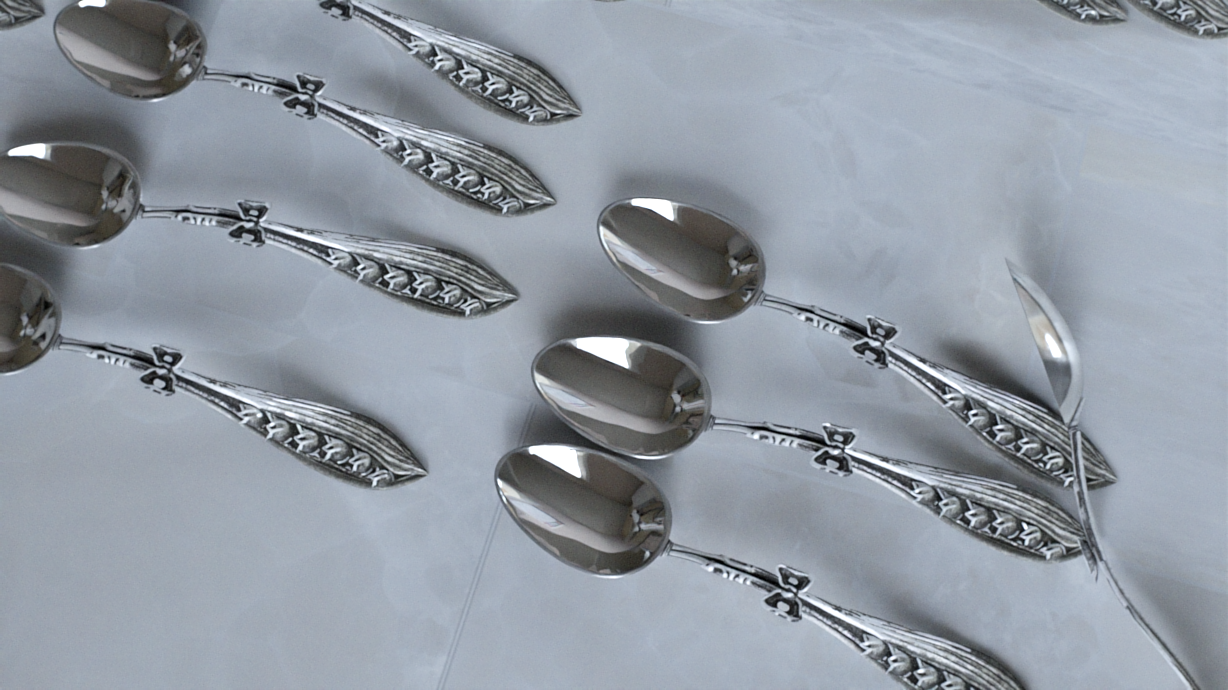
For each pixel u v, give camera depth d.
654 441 0.506
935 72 0.543
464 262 0.524
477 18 0.549
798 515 0.504
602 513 0.504
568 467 0.504
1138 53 0.545
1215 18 0.547
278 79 0.530
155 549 0.502
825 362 0.517
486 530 0.503
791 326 0.520
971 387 0.507
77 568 0.500
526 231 0.529
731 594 0.497
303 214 0.531
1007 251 0.526
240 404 0.505
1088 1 0.548
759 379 0.515
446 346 0.519
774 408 0.513
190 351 0.519
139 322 0.521
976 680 0.488
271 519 0.504
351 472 0.507
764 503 0.505
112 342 0.520
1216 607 0.495
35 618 0.496
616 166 0.535
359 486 0.506
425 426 0.512
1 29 0.549
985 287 0.523
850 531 0.502
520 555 0.501
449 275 0.523
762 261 0.517
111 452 0.510
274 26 0.549
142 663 0.492
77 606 0.497
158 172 0.535
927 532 0.502
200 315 0.522
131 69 0.544
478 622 0.495
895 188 0.532
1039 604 0.496
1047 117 0.539
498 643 0.494
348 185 0.533
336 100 0.529
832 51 0.546
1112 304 0.521
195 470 0.508
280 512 0.505
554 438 0.511
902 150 0.536
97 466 0.509
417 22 0.539
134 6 0.545
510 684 0.490
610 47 0.546
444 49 0.540
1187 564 0.499
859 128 0.538
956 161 0.535
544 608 0.496
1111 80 0.543
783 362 0.517
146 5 0.545
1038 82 0.542
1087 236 0.528
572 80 0.543
